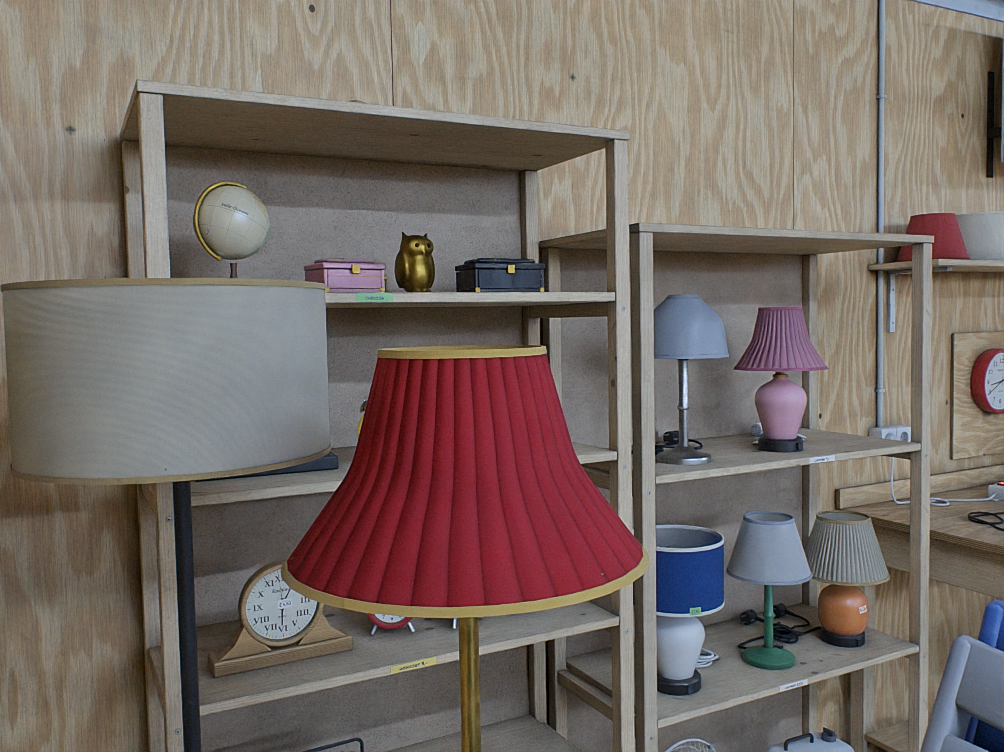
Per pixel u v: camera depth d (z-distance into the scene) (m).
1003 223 2.589
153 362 0.920
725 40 2.343
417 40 1.932
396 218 1.904
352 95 1.869
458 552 0.750
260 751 1.814
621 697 1.760
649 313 1.751
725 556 2.392
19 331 0.952
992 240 2.596
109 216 1.657
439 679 2.000
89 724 1.678
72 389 0.921
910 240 2.104
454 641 1.631
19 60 1.577
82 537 1.659
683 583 1.859
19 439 0.967
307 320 1.051
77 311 0.914
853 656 2.128
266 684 1.452
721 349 1.886
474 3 1.993
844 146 2.571
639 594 1.787
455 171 1.965
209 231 1.459
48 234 1.610
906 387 2.745
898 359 2.722
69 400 0.923
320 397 1.087
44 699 1.640
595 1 2.145
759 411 2.091
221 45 1.739
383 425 0.826
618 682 1.765
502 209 2.025
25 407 0.954
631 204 2.222
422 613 0.722
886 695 2.763
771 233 1.892
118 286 0.911
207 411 0.944
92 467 0.923
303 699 1.852
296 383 1.029
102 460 0.922
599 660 2.134
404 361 0.826
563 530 0.790
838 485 2.620
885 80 2.641
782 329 2.030
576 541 0.790
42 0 1.590
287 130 1.569
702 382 2.328
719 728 2.408
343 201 1.847
